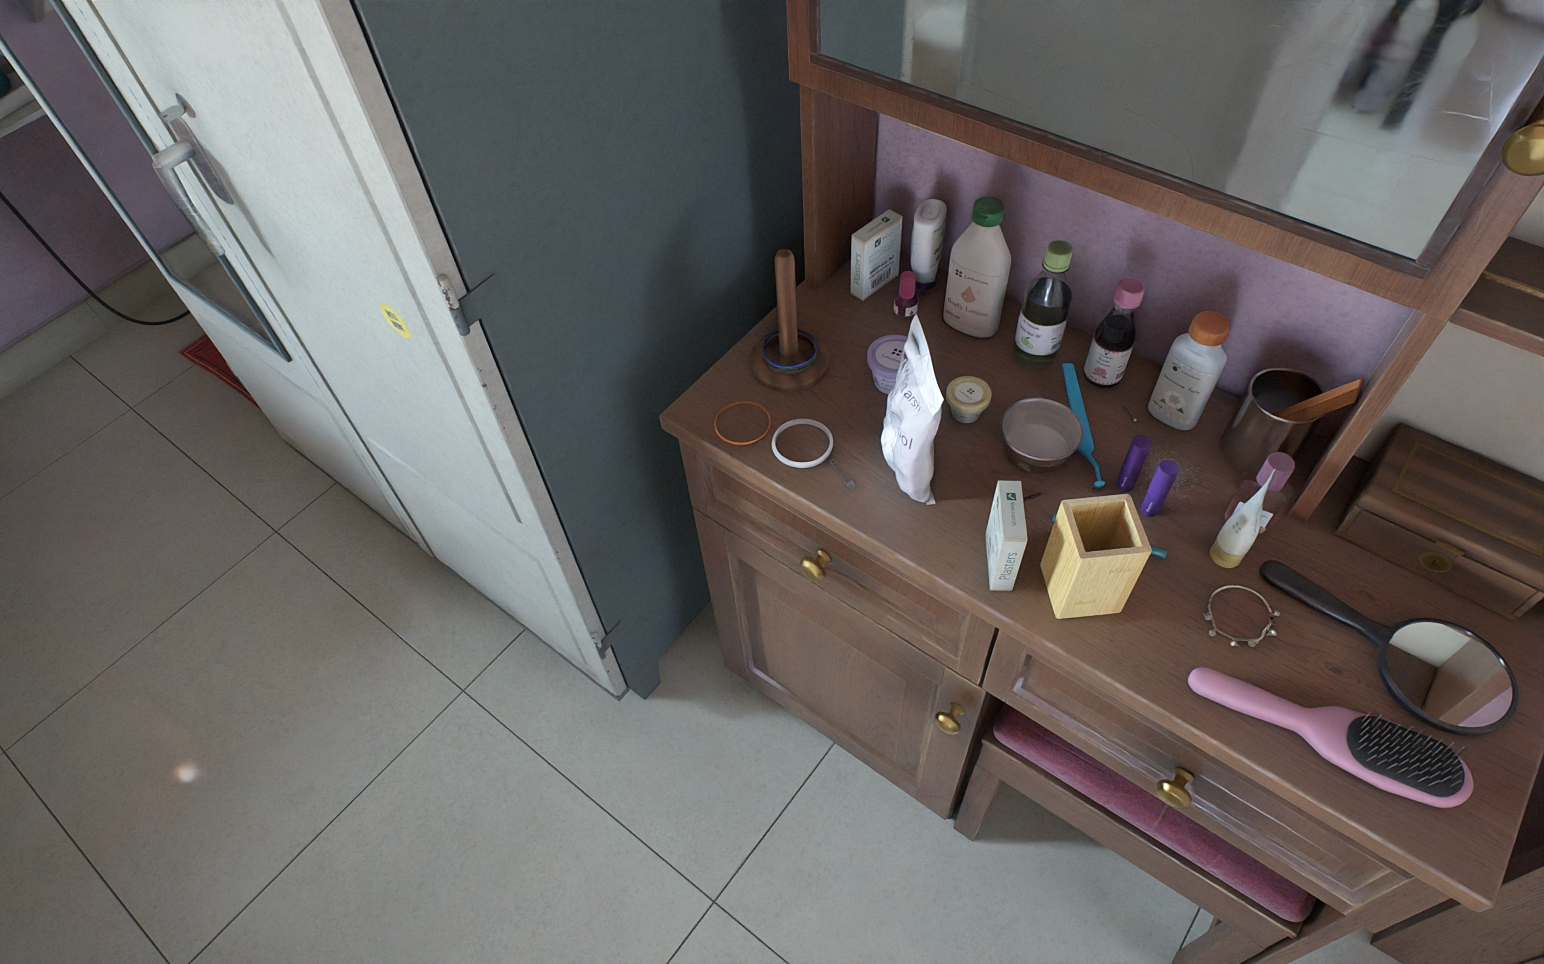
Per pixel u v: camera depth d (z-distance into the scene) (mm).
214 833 1610
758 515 1162
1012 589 951
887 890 1488
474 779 1640
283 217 1005
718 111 1070
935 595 1014
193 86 913
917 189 1195
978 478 1036
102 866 1588
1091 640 912
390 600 1870
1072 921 1444
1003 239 1063
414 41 731
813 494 1038
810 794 1588
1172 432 1057
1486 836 782
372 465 1572
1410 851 779
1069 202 1065
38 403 2268
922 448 951
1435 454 929
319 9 663
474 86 795
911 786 1468
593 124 925
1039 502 1012
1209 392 1007
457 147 810
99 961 1497
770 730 1660
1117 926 1436
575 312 1039
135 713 1756
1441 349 884
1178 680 882
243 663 1805
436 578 1894
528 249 936
